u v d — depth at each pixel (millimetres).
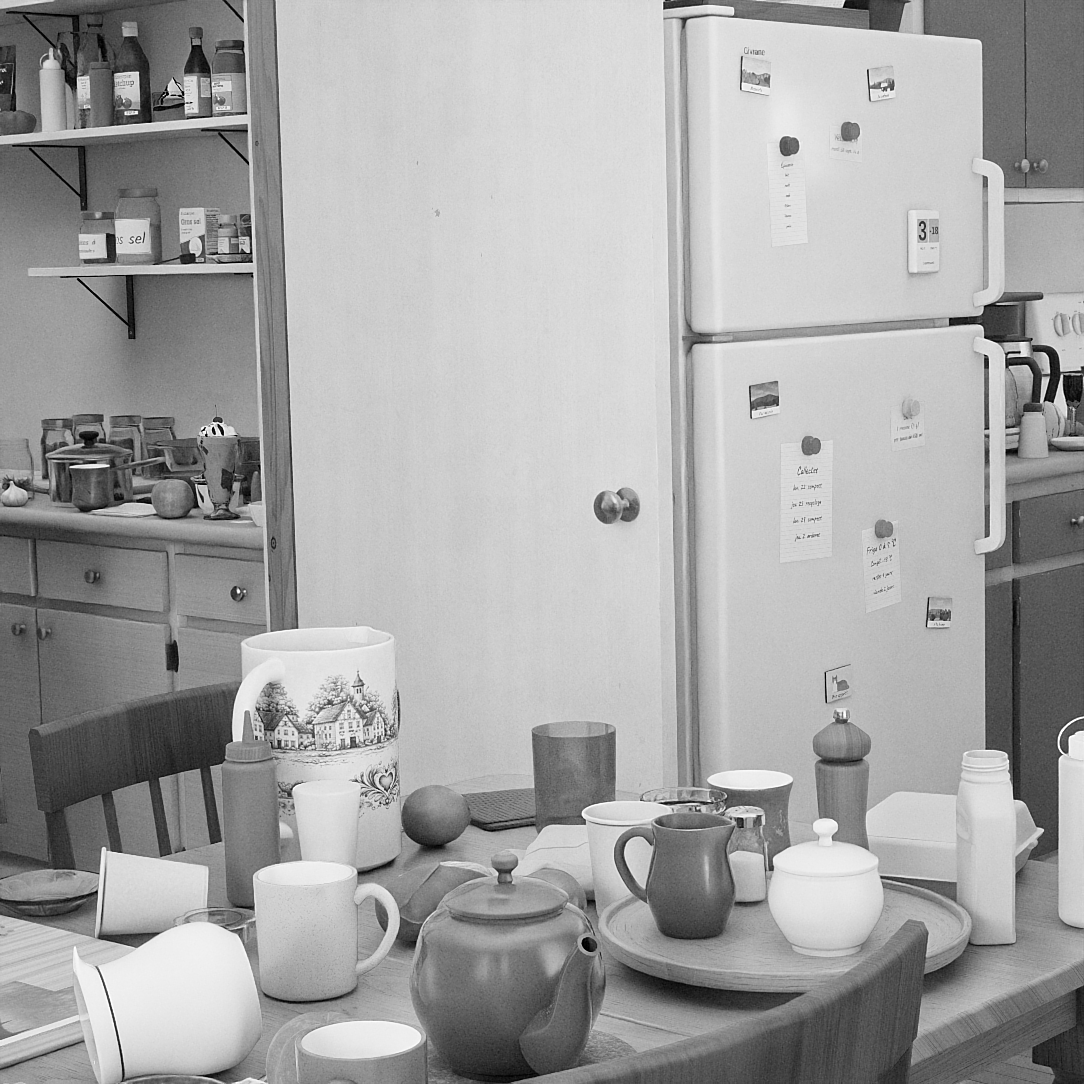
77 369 5784
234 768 2210
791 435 3878
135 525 4730
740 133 3735
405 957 2059
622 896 2145
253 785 2209
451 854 2408
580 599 3727
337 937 1940
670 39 3729
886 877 2146
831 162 3914
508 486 3805
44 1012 1905
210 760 2614
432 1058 1768
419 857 2399
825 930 1910
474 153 3780
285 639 2426
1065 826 2088
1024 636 4855
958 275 4208
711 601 3789
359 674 2310
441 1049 1722
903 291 4087
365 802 2326
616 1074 1373
